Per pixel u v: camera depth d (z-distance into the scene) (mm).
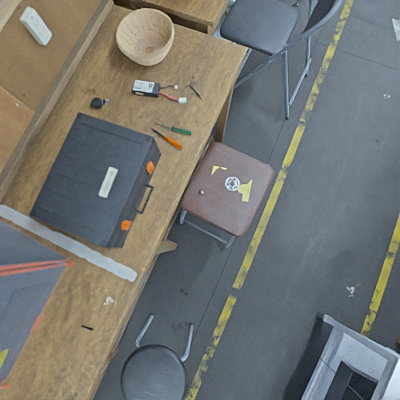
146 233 777
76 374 716
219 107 836
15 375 726
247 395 1349
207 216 1088
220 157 1128
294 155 1570
